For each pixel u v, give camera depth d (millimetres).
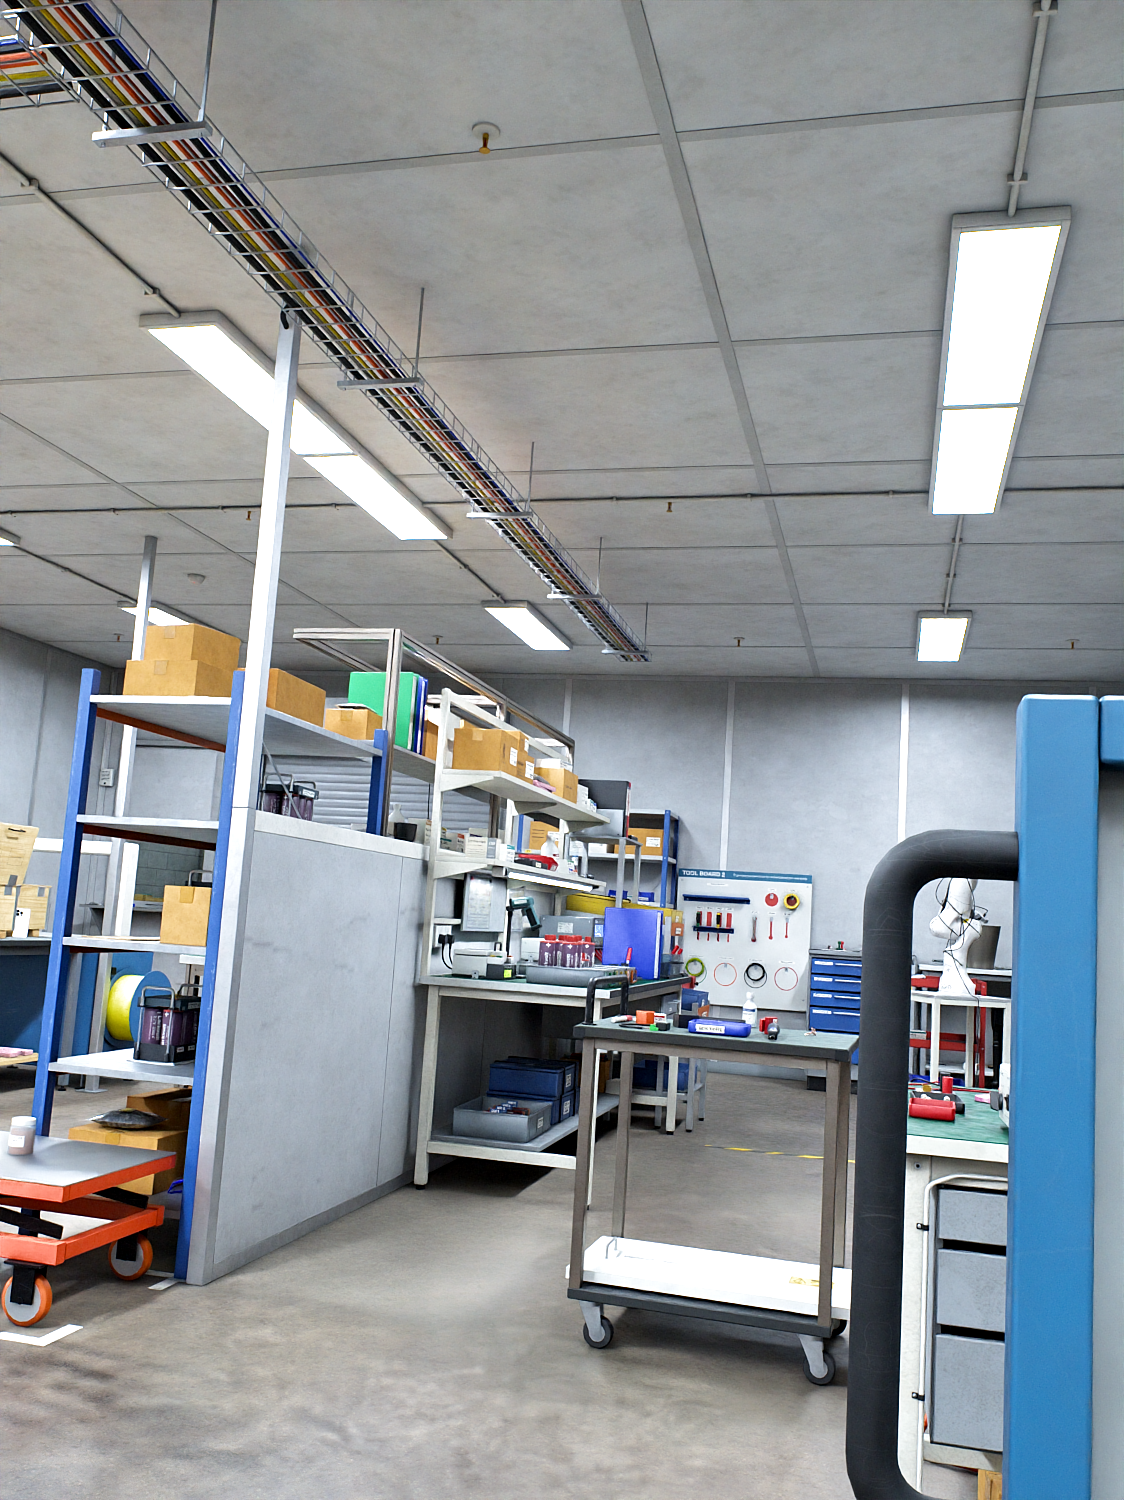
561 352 4438
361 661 5491
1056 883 539
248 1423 2564
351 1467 2393
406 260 3884
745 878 9589
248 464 5791
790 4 2713
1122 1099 540
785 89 2987
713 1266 3325
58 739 10547
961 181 3301
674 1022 3412
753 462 5354
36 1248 3053
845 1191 3427
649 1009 6164
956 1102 2348
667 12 2761
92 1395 2654
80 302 4302
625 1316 3426
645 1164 5636
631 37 2846
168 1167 3483
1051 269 3609
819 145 3190
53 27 2509
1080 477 5294
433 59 2962
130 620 9263
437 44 2910
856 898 9416
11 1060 6345
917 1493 533
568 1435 2607
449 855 5101
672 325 4192
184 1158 3847
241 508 6404
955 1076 9074
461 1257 3909
